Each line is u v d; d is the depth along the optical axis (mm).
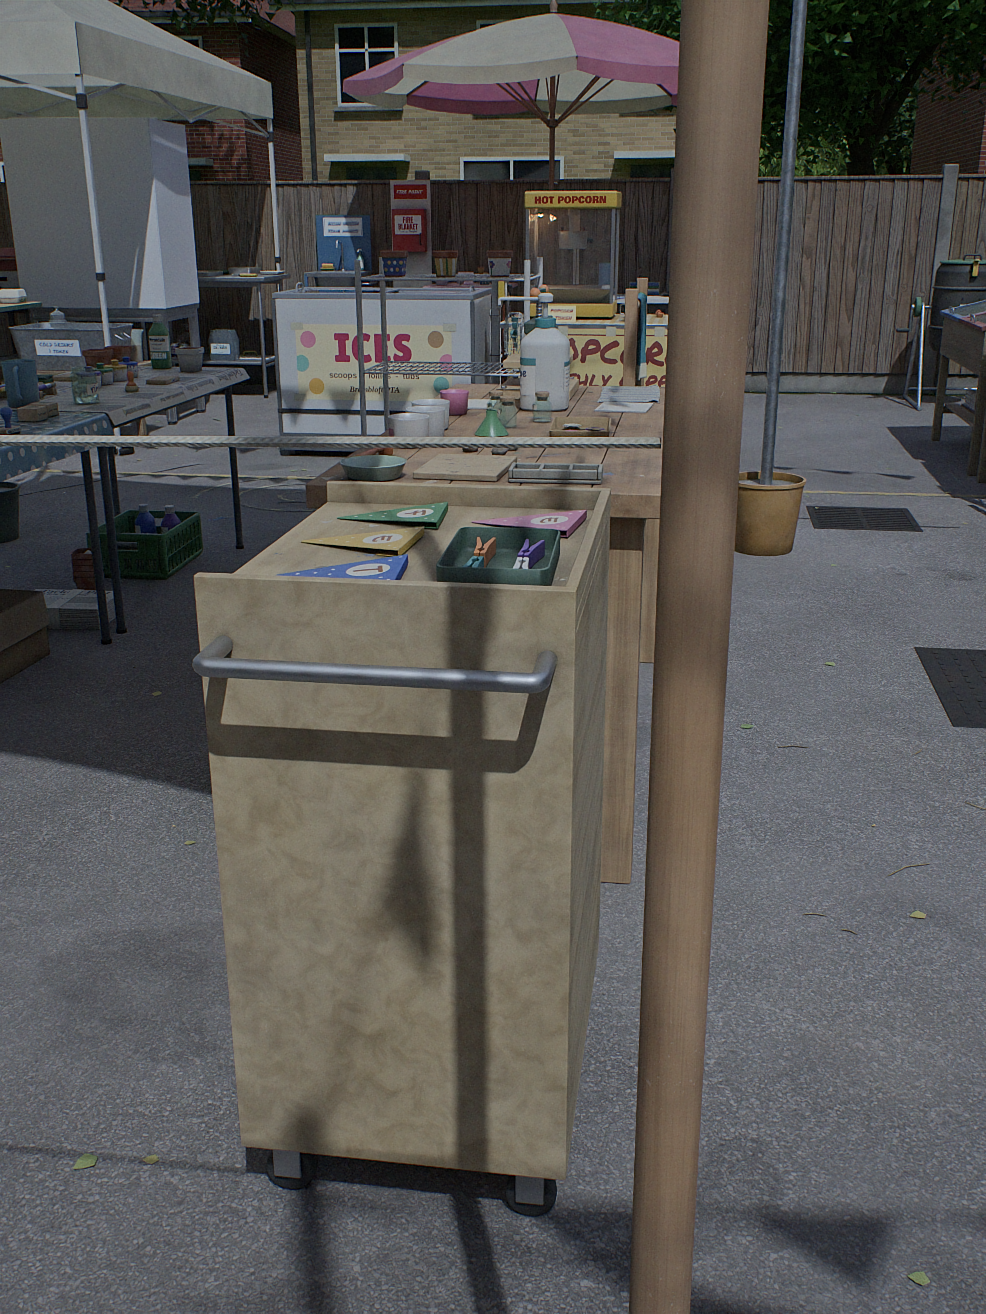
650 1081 734
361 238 9535
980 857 2622
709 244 577
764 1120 1861
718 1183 1741
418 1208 1698
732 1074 1960
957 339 6883
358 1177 1753
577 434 2694
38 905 2451
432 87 9667
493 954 1513
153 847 2674
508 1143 1600
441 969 1531
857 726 3296
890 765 3061
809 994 2161
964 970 2230
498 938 1504
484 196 9426
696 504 617
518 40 7937
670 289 598
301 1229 1665
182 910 2430
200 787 2955
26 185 7774
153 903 2455
